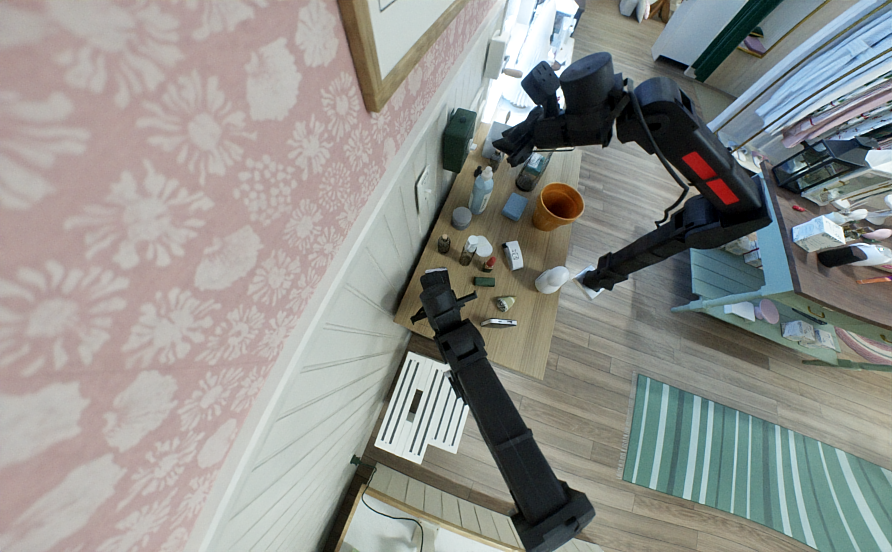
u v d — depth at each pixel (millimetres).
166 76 86
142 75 78
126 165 85
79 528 97
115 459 108
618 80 252
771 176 1050
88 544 103
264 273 187
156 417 129
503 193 830
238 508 242
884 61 1081
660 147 268
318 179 211
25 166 58
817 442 1173
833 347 1113
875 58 1070
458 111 552
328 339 345
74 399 86
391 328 803
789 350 1410
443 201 911
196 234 126
